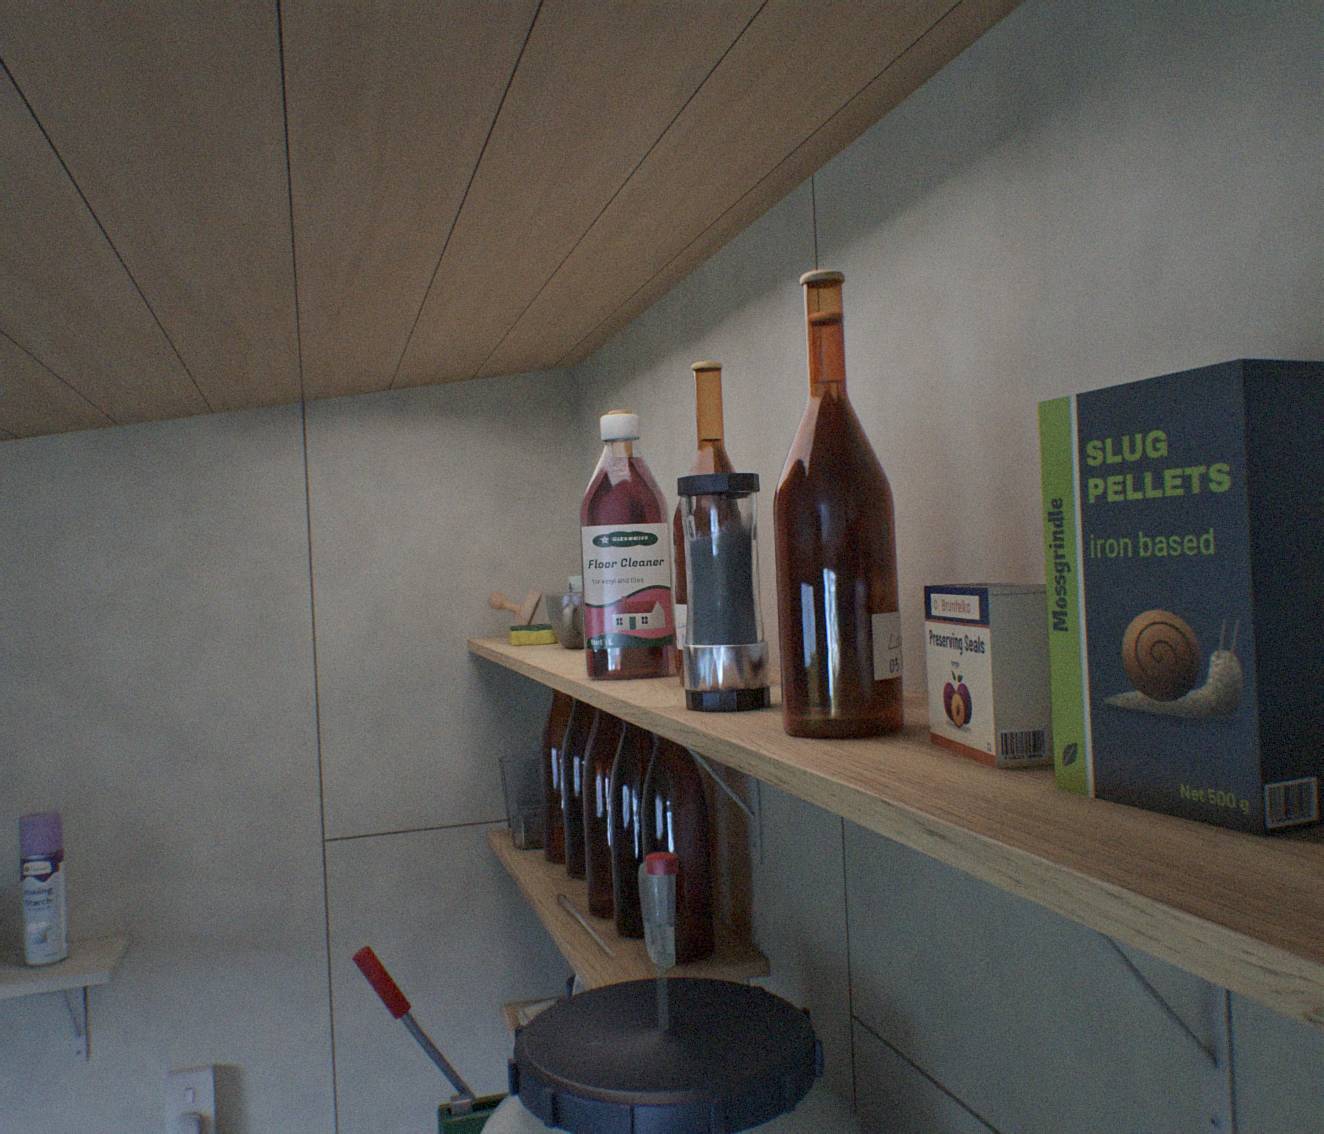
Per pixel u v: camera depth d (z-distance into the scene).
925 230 0.884
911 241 0.905
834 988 1.107
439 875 1.950
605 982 1.220
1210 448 0.439
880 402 0.966
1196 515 0.446
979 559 0.833
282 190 0.866
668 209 1.107
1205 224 0.611
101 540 1.804
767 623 1.230
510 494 1.993
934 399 0.882
